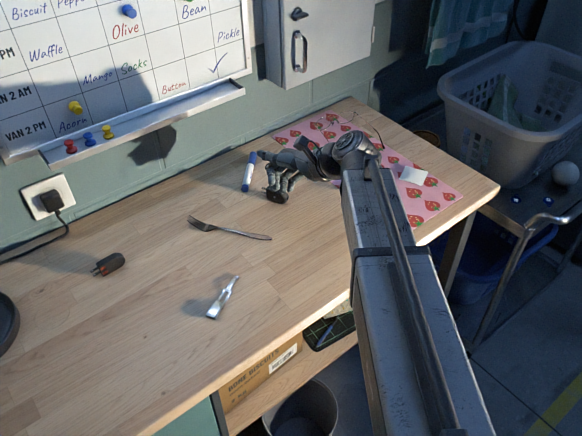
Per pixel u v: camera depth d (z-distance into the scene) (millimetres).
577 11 1687
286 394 1443
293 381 1469
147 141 1107
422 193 1154
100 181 1087
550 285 1889
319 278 980
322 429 1645
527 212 1356
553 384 1759
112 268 985
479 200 1142
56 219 1073
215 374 835
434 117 1684
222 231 1071
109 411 791
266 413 1489
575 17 1700
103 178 1088
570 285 2069
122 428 772
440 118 1680
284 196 1109
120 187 1129
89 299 945
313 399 1580
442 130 1630
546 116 1687
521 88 1629
